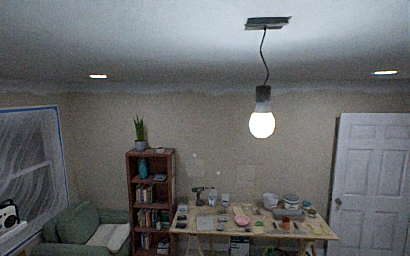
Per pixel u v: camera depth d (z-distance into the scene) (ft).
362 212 8.882
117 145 9.859
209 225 7.897
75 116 9.789
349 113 8.273
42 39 2.056
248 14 1.443
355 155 8.515
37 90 8.058
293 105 8.918
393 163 8.397
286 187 9.535
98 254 7.405
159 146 9.700
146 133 9.647
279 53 2.842
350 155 8.547
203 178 9.785
